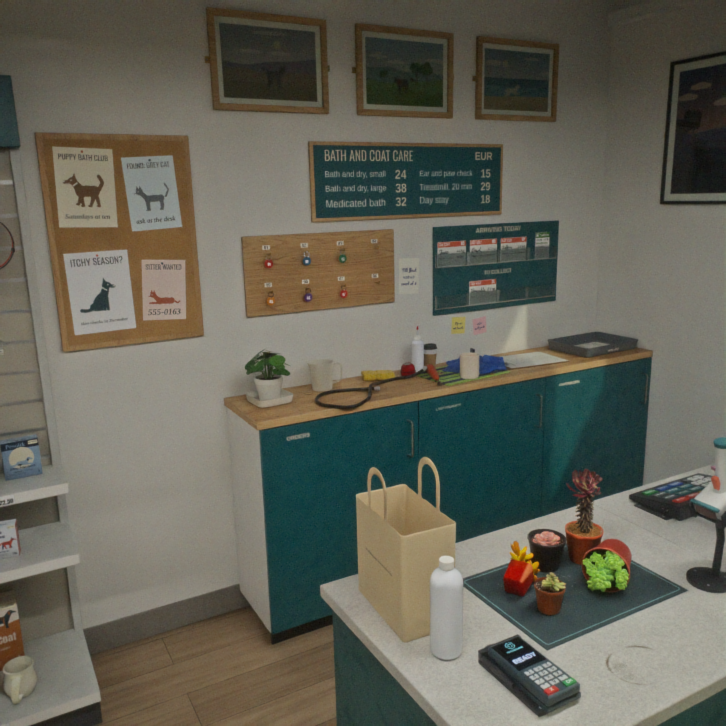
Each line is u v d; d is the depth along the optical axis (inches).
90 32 88.01
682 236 121.49
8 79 81.36
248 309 104.32
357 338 115.16
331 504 102.14
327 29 102.66
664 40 119.62
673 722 50.78
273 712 90.97
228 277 102.63
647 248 128.06
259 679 97.22
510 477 118.54
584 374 122.38
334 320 112.45
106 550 101.70
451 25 112.41
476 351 127.80
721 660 53.16
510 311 129.87
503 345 130.64
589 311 139.77
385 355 118.44
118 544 102.39
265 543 98.88
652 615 58.88
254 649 103.66
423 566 55.18
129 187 92.85
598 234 136.89
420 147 113.23
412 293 118.56
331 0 102.12
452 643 53.32
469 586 63.63
